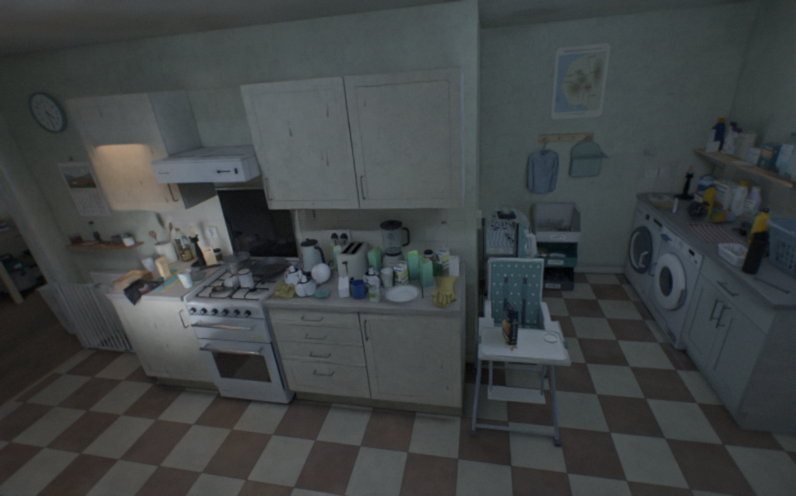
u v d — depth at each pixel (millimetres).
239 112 2421
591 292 3699
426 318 2114
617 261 3945
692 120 3281
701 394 2496
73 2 1373
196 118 2497
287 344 2412
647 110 3314
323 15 2033
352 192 2156
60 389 2987
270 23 2152
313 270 2386
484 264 4241
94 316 3207
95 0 1369
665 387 2571
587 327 3214
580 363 2834
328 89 1940
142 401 2804
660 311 3129
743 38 2980
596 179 3640
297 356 2445
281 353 2458
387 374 2359
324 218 2623
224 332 2436
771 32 2751
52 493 2191
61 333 3717
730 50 3027
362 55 2135
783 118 2630
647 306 3361
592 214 3789
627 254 3893
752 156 2751
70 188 2948
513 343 1966
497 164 3761
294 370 2507
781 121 2647
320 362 2424
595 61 3234
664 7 2821
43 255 3061
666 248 3043
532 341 1988
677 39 3063
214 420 2593
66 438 2545
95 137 2337
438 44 2038
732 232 2673
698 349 2599
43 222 3054
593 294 3664
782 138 2636
